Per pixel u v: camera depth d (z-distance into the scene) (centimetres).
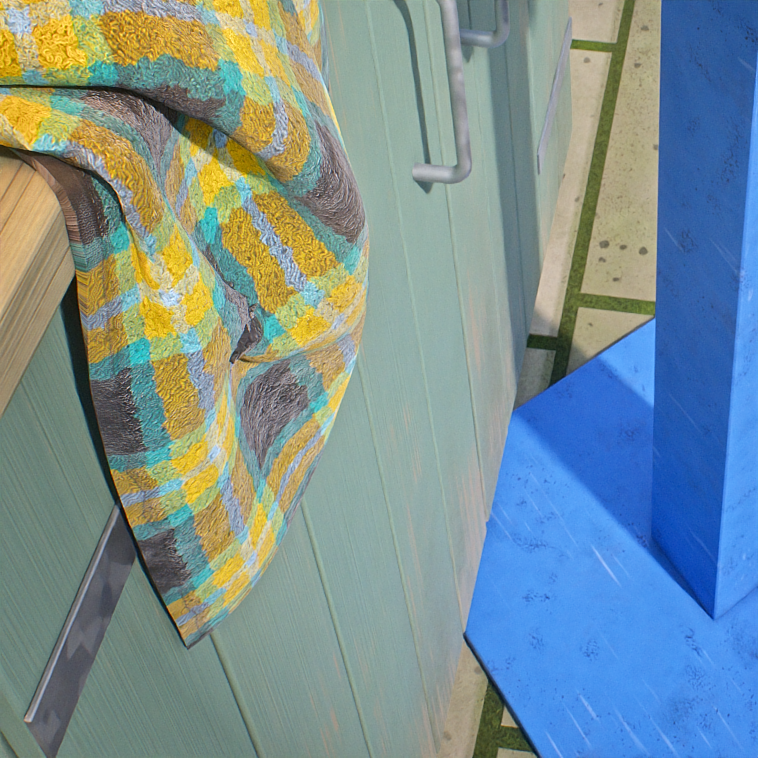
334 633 75.9
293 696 69.4
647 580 122.7
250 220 47.4
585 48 172.7
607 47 172.9
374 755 87.4
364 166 74.2
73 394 43.8
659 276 102.0
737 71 81.5
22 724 42.8
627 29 175.3
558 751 112.4
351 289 49.8
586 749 112.6
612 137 162.0
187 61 40.2
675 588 122.2
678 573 123.2
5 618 40.8
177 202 43.9
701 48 84.0
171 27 40.0
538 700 115.3
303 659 70.6
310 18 52.9
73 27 37.9
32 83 37.8
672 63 87.8
